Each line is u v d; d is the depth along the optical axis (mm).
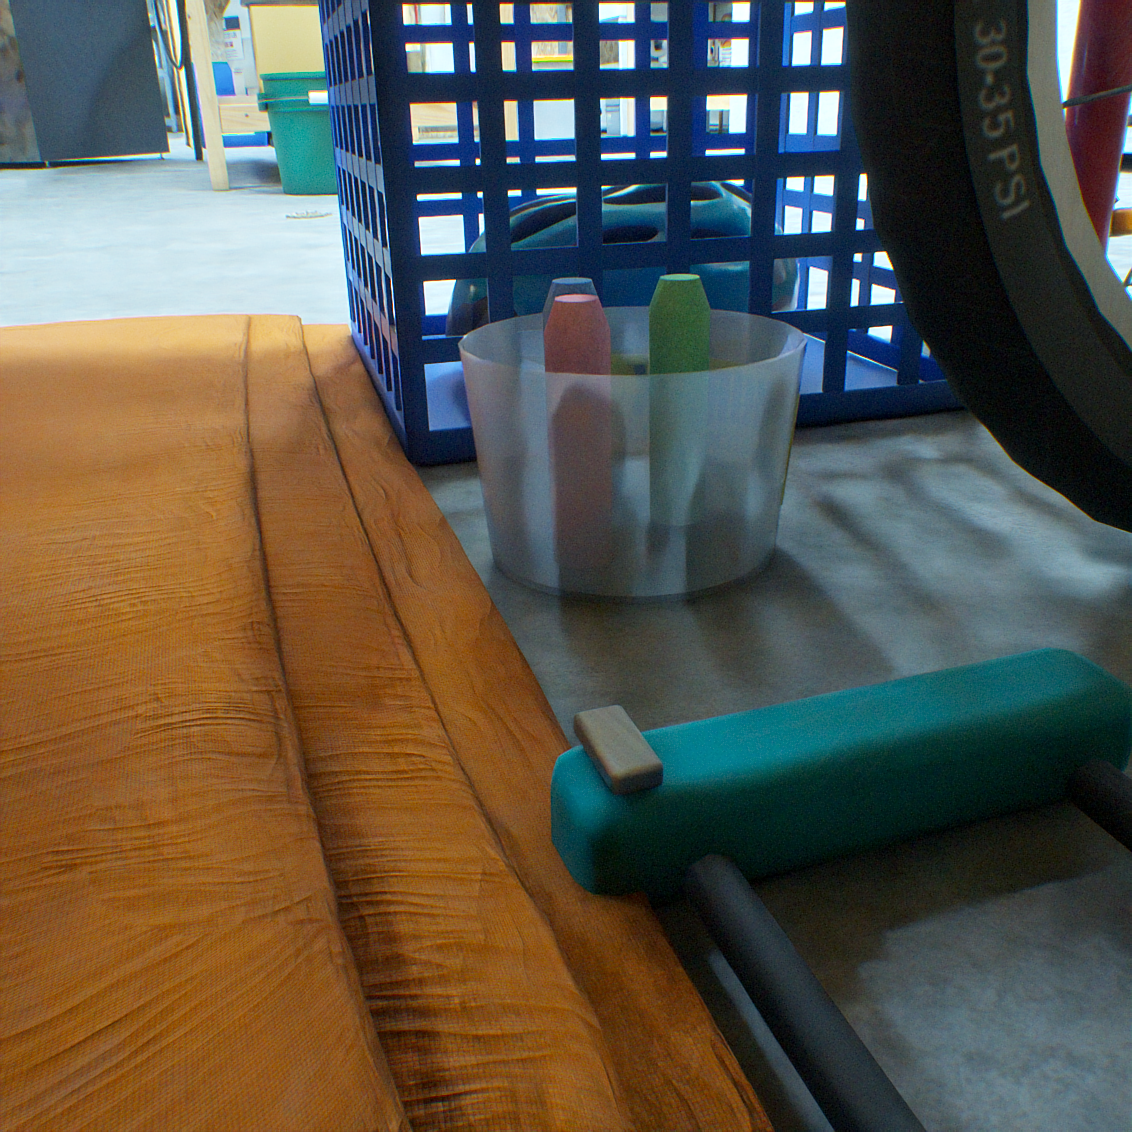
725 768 242
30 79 3706
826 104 3242
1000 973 227
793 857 250
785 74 526
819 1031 190
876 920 243
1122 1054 208
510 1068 166
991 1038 212
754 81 524
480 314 657
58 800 255
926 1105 198
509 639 353
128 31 4063
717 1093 189
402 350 526
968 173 326
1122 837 247
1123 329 371
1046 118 342
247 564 392
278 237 1573
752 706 330
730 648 365
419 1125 159
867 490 506
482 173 506
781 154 540
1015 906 246
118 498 459
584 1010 177
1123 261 1149
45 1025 181
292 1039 162
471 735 299
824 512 481
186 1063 165
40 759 273
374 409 624
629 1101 188
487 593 386
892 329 704
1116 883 252
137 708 297
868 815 253
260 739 271
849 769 247
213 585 376
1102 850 263
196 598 366
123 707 298
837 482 518
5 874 228
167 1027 174
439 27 774
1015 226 332
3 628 345
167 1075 163
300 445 547
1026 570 418
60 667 320
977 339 352
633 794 235
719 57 5562
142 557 399
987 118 321
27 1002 187
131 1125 155
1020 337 347
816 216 1655
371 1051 155
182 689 305
